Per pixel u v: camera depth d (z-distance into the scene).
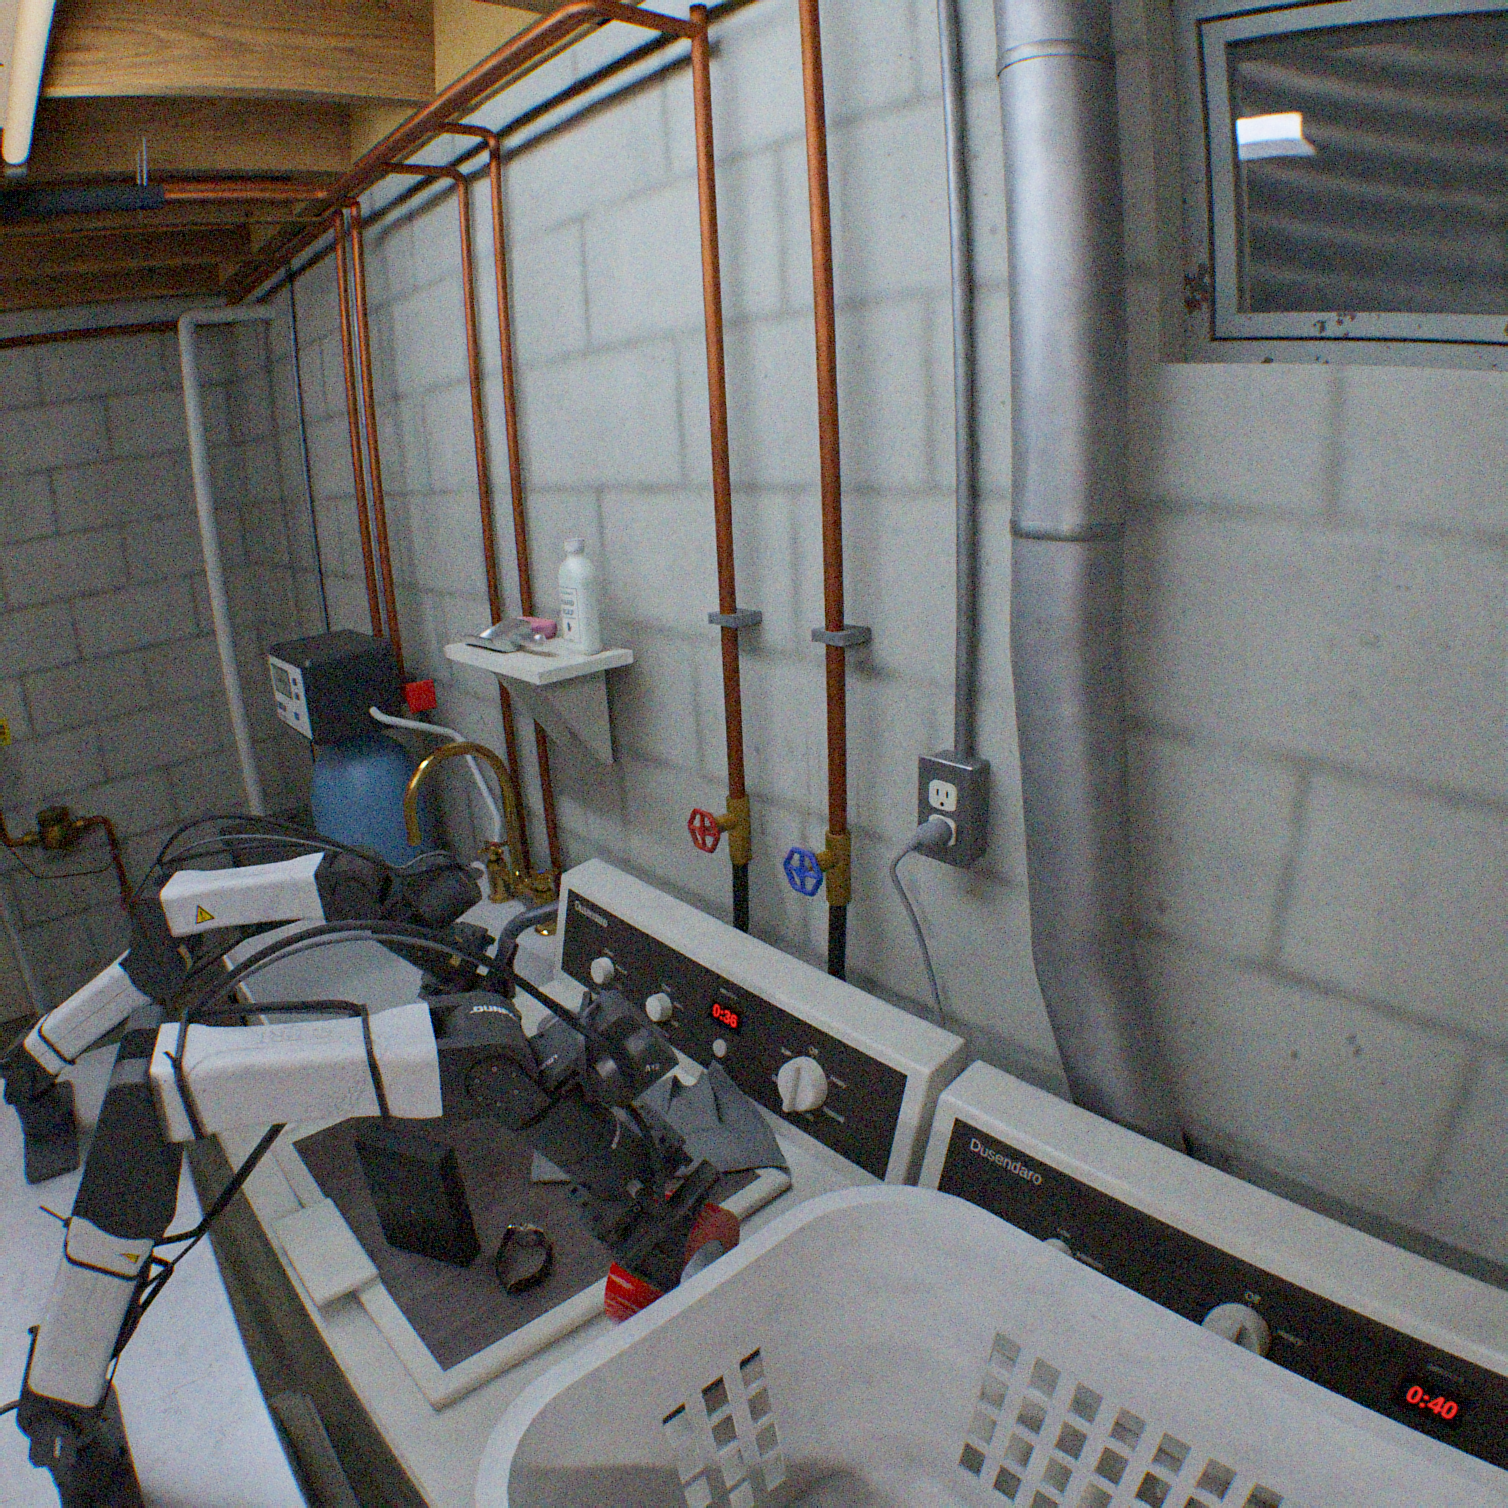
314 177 1.762
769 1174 0.993
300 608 2.703
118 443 2.580
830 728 1.091
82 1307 0.511
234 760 3.062
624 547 1.380
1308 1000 0.769
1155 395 0.751
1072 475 0.734
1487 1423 0.491
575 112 1.218
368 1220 0.924
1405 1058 0.704
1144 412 0.763
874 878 1.161
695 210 1.098
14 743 2.538
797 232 0.991
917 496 0.972
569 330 1.354
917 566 0.996
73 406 2.456
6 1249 0.795
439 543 1.851
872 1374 0.645
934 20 0.785
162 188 1.255
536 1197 0.965
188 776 2.959
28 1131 0.953
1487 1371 0.499
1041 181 0.668
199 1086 0.507
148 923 0.896
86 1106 1.044
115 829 2.813
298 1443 1.334
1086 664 0.781
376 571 2.150
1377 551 0.644
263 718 3.107
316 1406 1.469
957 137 0.796
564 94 1.226
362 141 1.561
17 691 2.518
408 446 1.867
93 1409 0.522
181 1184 0.926
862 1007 1.031
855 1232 0.628
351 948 1.822
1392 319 0.632
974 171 0.811
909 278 0.903
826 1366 0.635
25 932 2.644
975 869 1.037
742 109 0.996
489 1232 0.914
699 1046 1.176
